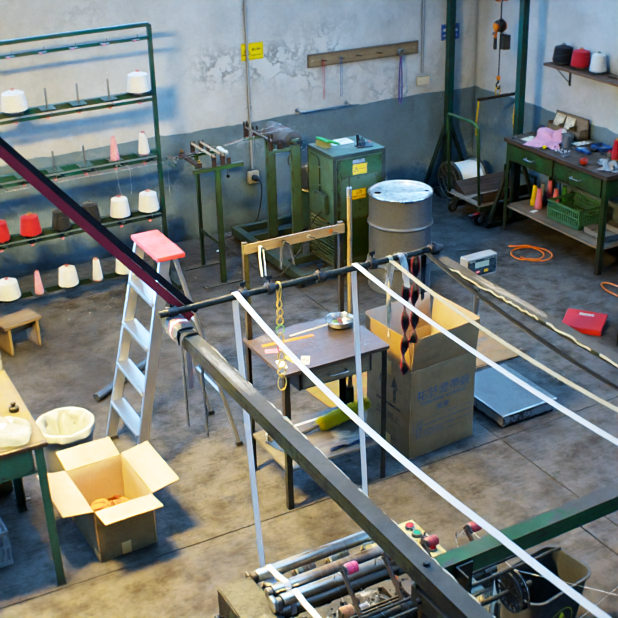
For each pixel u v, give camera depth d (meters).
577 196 8.540
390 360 5.671
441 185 9.609
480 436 5.968
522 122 8.628
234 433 5.898
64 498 4.958
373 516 2.134
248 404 2.569
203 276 8.089
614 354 2.736
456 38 9.329
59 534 5.220
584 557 4.974
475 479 5.587
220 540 5.163
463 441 5.925
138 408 6.324
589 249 8.428
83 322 7.405
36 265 8.200
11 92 6.824
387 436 5.894
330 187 7.674
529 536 2.123
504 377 6.393
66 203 2.742
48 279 8.102
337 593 3.381
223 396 5.772
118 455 5.864
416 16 9.042
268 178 8.264
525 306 3.009
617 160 7.917
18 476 4.541
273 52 8.510
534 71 8.858
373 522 2.116
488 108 9.536
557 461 5.719
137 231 8.521
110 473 5.343
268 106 8.675
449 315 5.889
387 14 8.894
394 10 8.912
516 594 2.873
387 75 9.125
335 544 3.512
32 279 8.109
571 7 8.275
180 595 4.798
